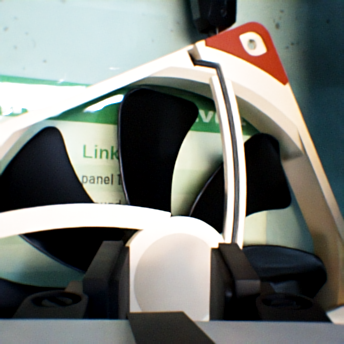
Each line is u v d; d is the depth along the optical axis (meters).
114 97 0.215
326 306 0.219
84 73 0.211
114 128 0.214
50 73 0.206
